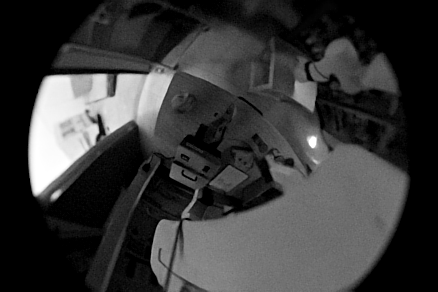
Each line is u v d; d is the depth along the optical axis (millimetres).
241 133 378
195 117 349
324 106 552
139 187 280
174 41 395
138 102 954
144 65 460
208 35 404
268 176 68
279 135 365
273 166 61
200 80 261
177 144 424
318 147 1231
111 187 556
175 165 339
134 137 1191
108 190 467
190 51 579
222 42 498
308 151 1330
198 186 404
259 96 960
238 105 314
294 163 452
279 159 346
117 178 753
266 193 625
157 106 1057
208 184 573
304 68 156
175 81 254
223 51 604
